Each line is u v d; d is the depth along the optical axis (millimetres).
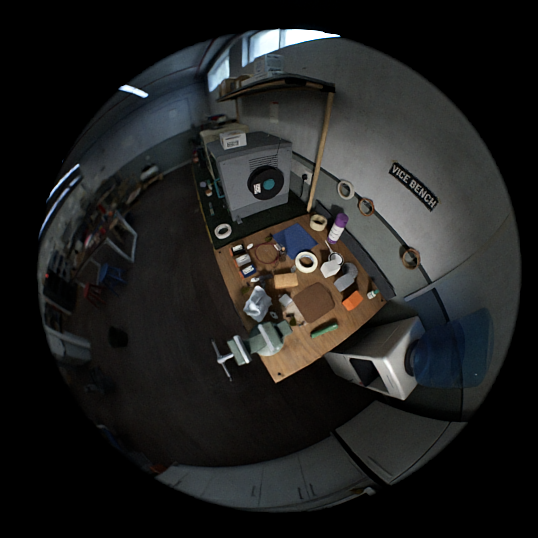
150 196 2495
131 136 1270
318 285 733
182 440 637
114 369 863
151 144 1960
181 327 1326
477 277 184
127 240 1873
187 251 1753
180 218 2045
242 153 563
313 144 679
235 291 712
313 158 757
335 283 727
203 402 979
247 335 1343
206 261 1691
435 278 401
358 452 380
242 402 1029
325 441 761
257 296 690
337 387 1107
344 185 629
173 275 1593
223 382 1113
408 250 479
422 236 411
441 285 375
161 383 991
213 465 487
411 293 557
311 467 403
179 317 1373
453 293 315
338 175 677
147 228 1980
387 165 401
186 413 872
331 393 1080
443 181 216
